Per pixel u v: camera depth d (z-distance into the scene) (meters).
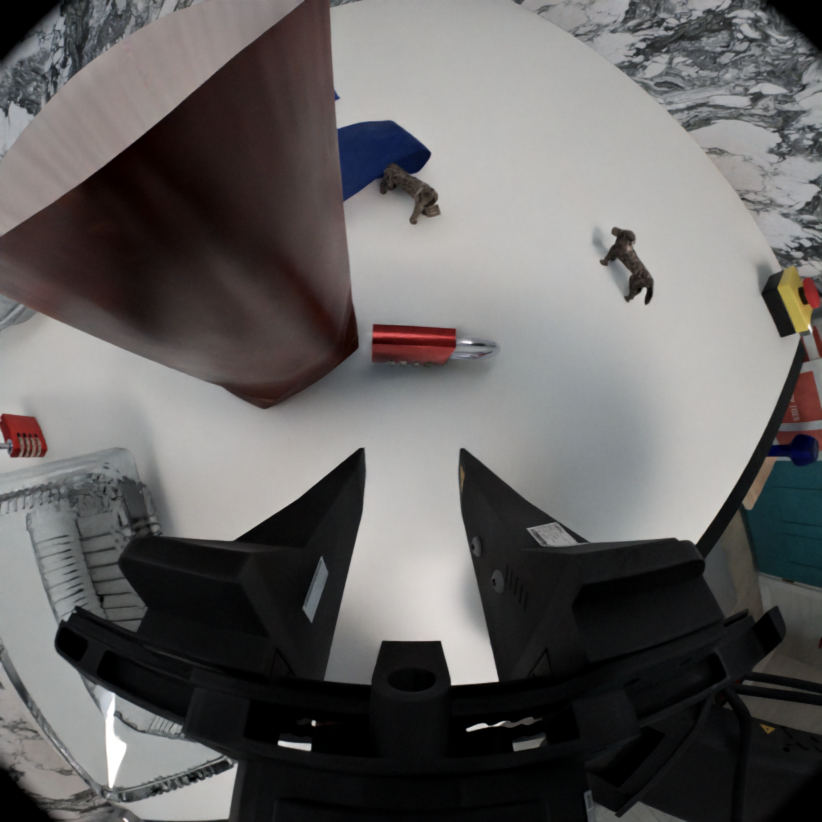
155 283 0.057
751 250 0.307
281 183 0.063
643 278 0.235
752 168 0.260
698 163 0.310
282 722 0.054
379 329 0.201
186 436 0.224
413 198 0.229
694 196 0.298
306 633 0.071
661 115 0.312
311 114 0.059
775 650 1.173
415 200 0.229
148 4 0.102
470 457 0.117
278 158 0.056
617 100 0.301
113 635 0.050
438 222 0.254
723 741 0.060
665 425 0.264
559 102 0.285
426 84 0.267
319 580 0.079
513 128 0.272
